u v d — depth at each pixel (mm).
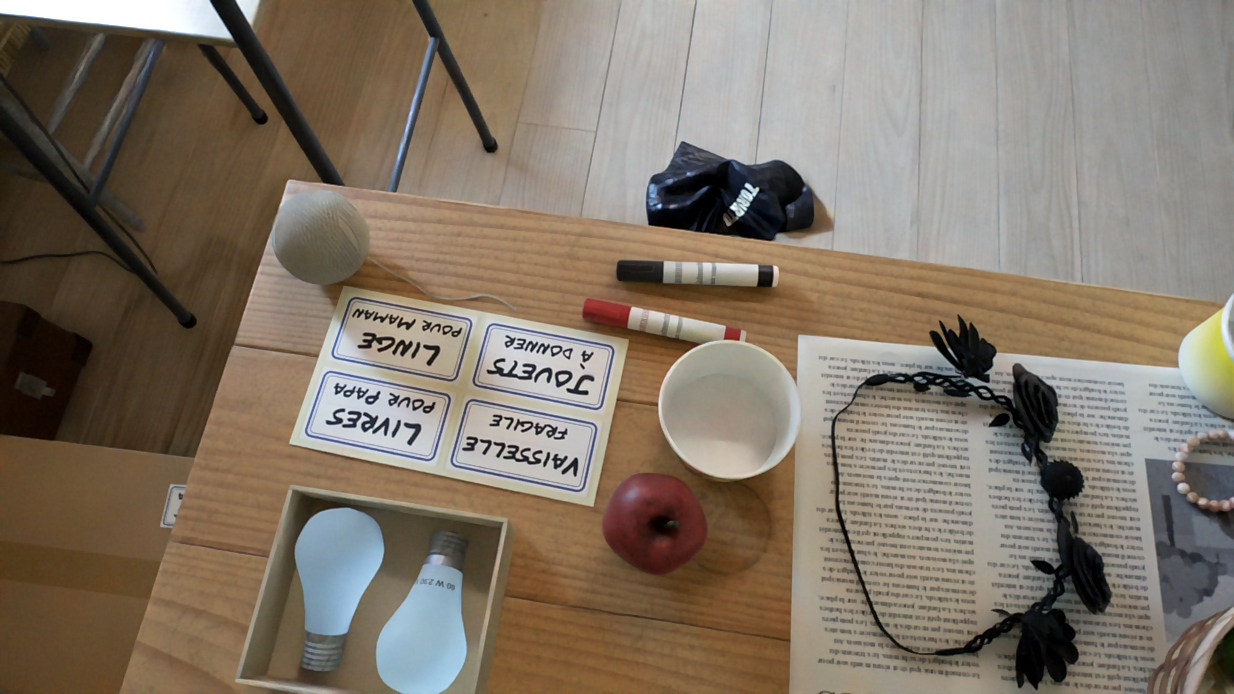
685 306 624
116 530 1061
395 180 1162
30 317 1311
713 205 1529
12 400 1298
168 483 1082
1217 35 1692
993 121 1621
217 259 1529
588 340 613
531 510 572
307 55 1689
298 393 603
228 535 567
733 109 1635
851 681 532
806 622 545
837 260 637
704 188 1511
